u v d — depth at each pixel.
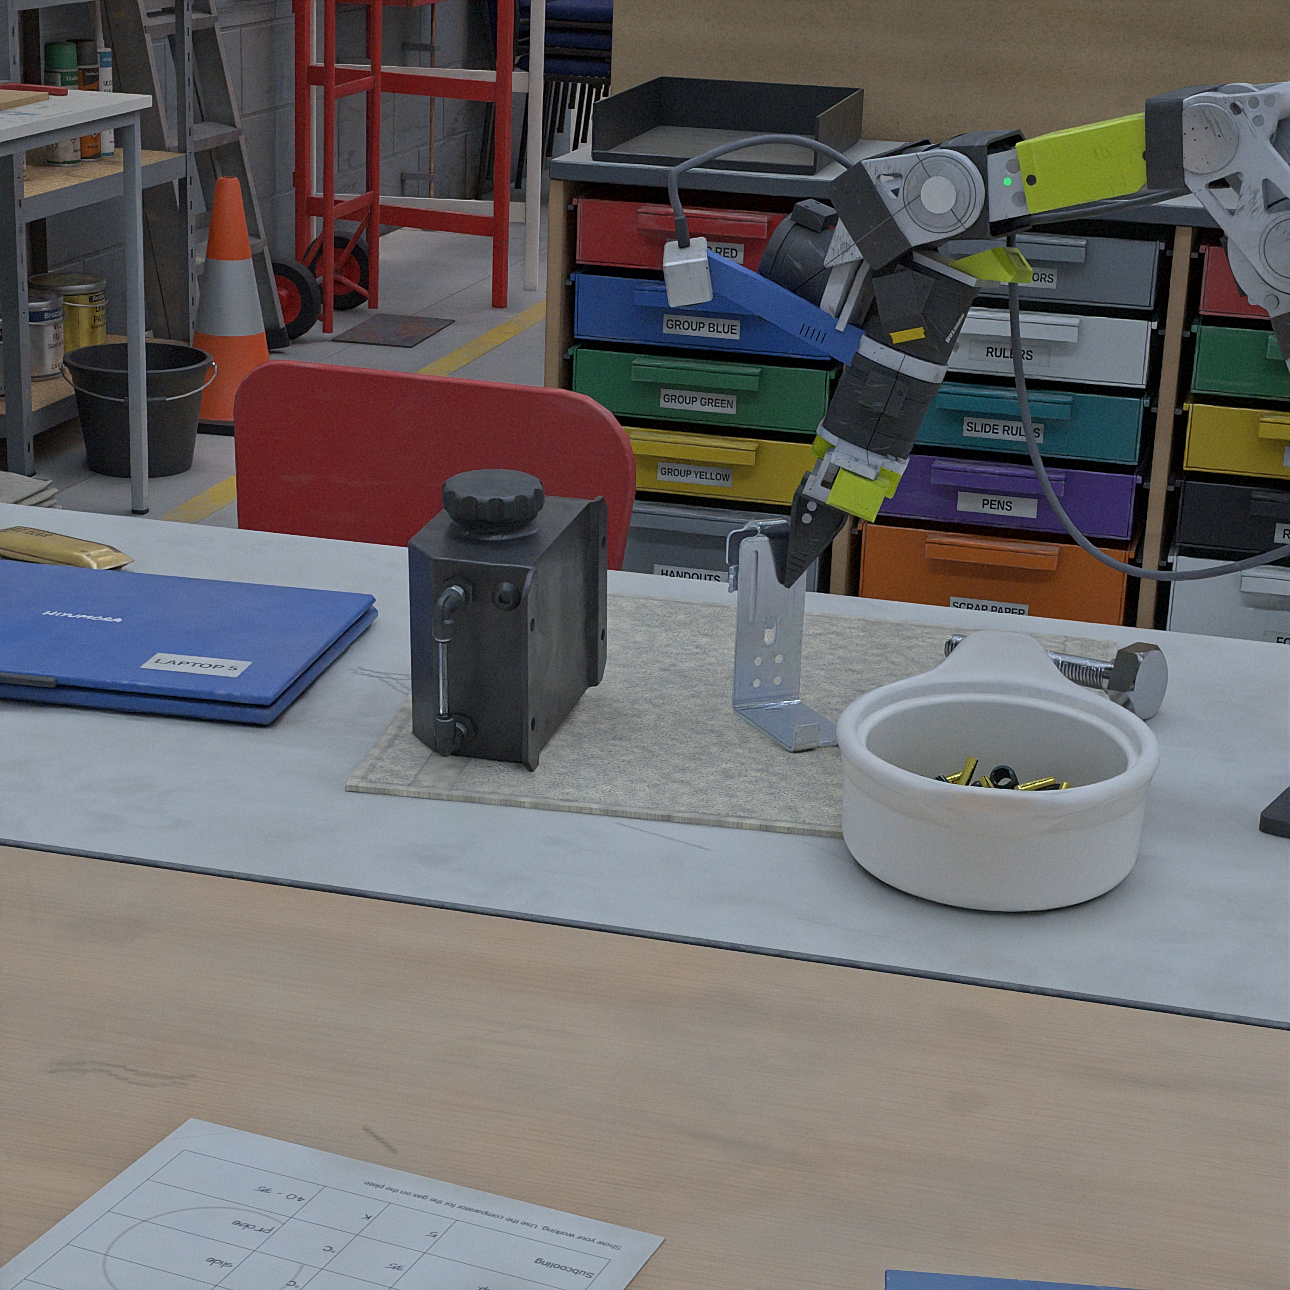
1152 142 1.386
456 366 6.011
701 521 3.026
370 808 1.399
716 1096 1.101
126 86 5.563
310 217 6.933
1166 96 1.389
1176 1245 1.000
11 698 1.538
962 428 2.939
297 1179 1.021
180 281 5.546
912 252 1.480
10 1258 0.960
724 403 3.002
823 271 1.502
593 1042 1.145
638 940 1.250
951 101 3.227
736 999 1.192
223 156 5.977
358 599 1.689
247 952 1.220
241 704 1.512
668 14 3.286
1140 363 2.867
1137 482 2.906
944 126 3.238
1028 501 2.944
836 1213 1.013
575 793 1.421
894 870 1.306
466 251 7.546
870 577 3.018
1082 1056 1.150
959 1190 1.034
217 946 1.226
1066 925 1.286
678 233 1.508
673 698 1.579
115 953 1.214
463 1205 1.006
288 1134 1.057
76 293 5.294
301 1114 1.073
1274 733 1.570
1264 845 1.397
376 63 6.359
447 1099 1.090
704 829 1.388
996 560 2.949
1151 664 1.575
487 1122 1.072
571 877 1.320
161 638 1.596
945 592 3.000
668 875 1.327
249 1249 0.970
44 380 5.155
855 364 1.504
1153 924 1.291
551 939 1.247
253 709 1.510
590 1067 1.122
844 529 3.005
